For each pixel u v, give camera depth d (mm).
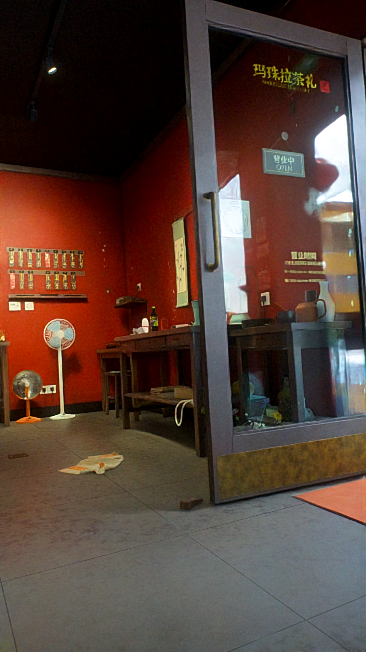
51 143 4533
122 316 5449
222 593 1190
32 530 1706
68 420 4633
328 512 1715
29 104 3783
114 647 996
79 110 3956
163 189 4493
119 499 2012
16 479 2451
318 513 1710
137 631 1048
